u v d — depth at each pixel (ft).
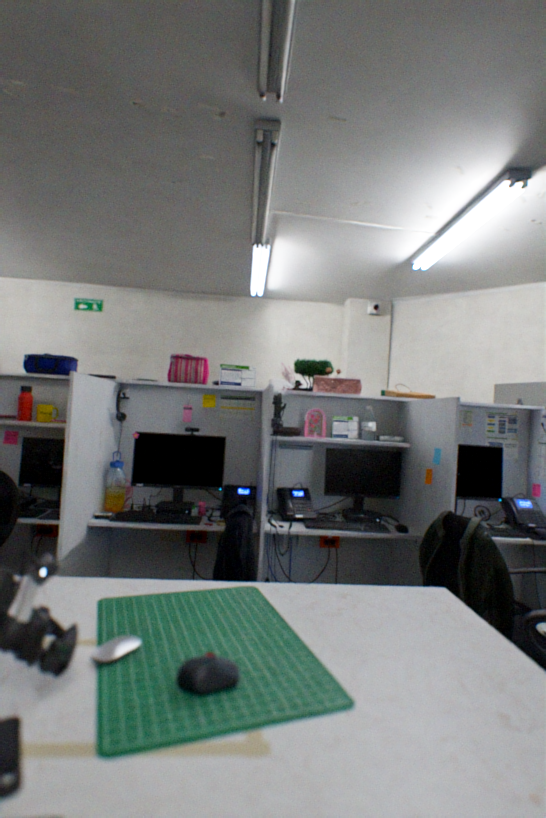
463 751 2.396
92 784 2.045
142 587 4.327
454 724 2.609
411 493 8.112
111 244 11.242
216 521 7.581
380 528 7.648
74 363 8.610
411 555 7.936
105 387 7.653
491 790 2.149
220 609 3.927
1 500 6.642
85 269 13.452
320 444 8.926
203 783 2.088
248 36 4.809
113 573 8.596
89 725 2.421
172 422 8.716
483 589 5.389
